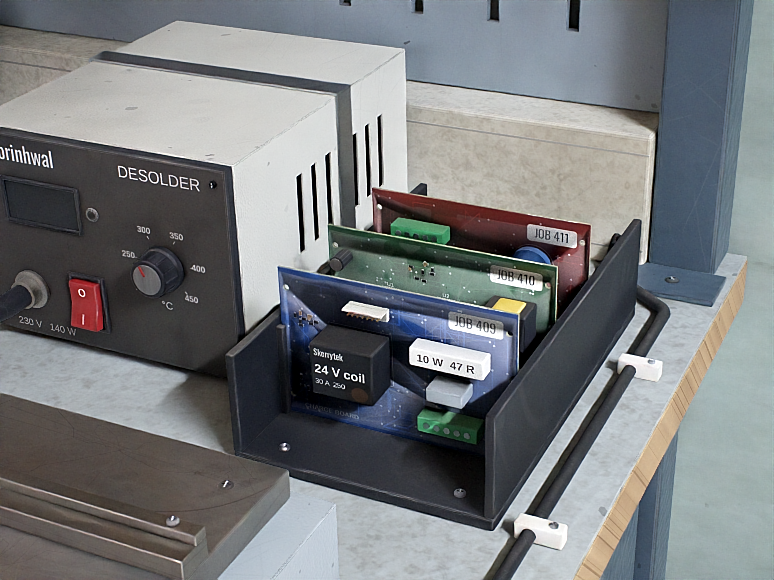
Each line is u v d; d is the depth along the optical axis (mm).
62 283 722
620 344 736
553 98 831
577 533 592
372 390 616
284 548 457
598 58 807
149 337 711
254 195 670
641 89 804
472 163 832
